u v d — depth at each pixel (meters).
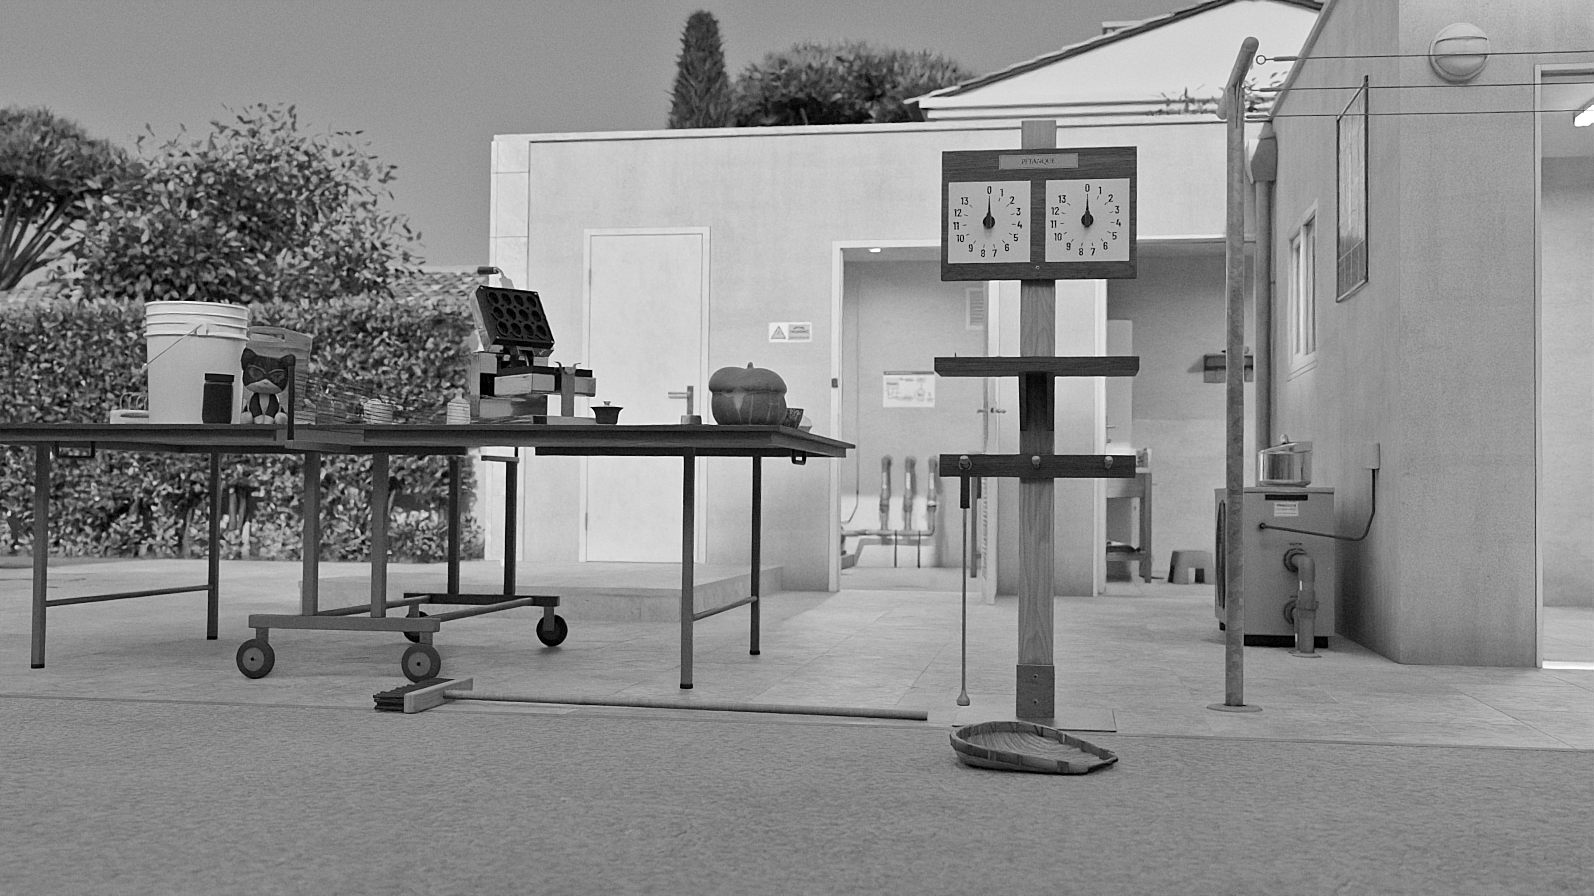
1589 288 8.503
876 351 12.568
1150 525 10.402
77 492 13.235
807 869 2.327
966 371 3.810
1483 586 5.336
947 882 2.257
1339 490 6.573
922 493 12.472
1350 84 6.369
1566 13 5.349
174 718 3.798
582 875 2.277
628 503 9.344
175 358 4.599
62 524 13.070
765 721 3.843
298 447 4.317
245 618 6.791
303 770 3.109
